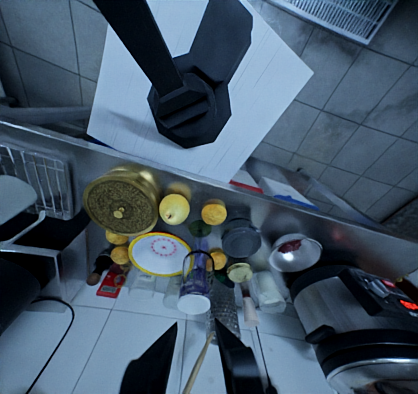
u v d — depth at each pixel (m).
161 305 0.728
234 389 0.118
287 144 1.220
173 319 0.699
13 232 0.566
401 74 1.026
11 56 0.987
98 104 0.432
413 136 1.202
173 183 0.474
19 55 0.983
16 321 0.579
